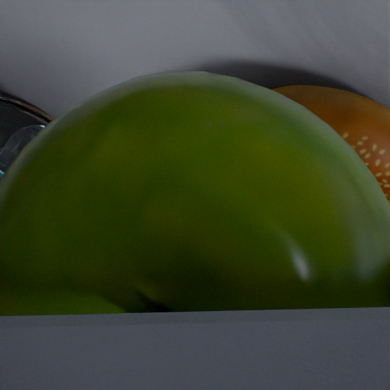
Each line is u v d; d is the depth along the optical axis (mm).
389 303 106
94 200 100
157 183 98
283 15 279
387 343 61
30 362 58
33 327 64
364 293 101
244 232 96
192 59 305
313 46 285
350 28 275
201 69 307
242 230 96
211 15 287
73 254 101
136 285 104
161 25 296
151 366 57
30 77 336
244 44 293
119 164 99
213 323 65
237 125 102
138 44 306
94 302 104
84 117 108
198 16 289
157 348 60
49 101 344
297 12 276
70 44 316
